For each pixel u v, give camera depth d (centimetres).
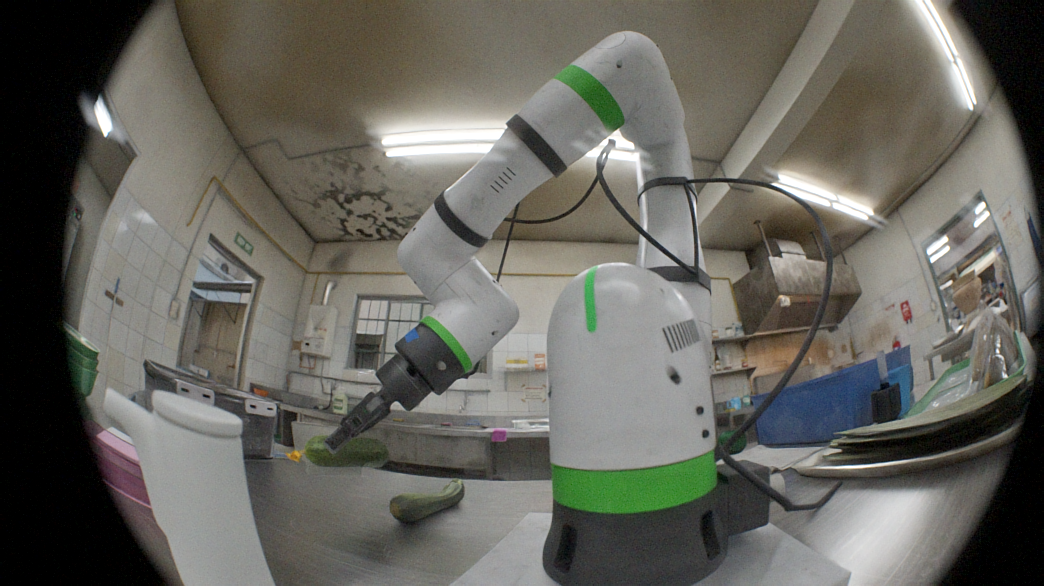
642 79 34.6
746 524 15.2
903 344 242.2
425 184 257.7
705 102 182.0
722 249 385.2
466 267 44.9
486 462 201.0
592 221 325.6
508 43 145.7
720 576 11.5
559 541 16.8
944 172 138.5
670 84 37.4
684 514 14.7
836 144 189.5
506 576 15.4
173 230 96.7
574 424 19.3
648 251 42.5
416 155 224.3
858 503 13.0
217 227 150.8
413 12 115.5
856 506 12.8
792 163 225.7
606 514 15.6
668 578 11.9
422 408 266.7
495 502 40.5
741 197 240.7
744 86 162.4
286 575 8.0
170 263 96.2
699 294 37.6
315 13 92.0
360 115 176.8
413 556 18.7
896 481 11.4
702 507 15.3
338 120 175.2
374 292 308.7
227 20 54.5
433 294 44.1
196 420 5.4
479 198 41.1
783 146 178.3
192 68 62.2
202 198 123.3
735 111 184.9
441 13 120.3
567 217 317.9
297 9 82.9
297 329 276.5
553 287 335.2
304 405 201.9
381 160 222.8
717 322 339.2
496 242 350.9
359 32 117.1
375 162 223.5
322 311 274.1
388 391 34.7
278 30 88.9
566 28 137.7
